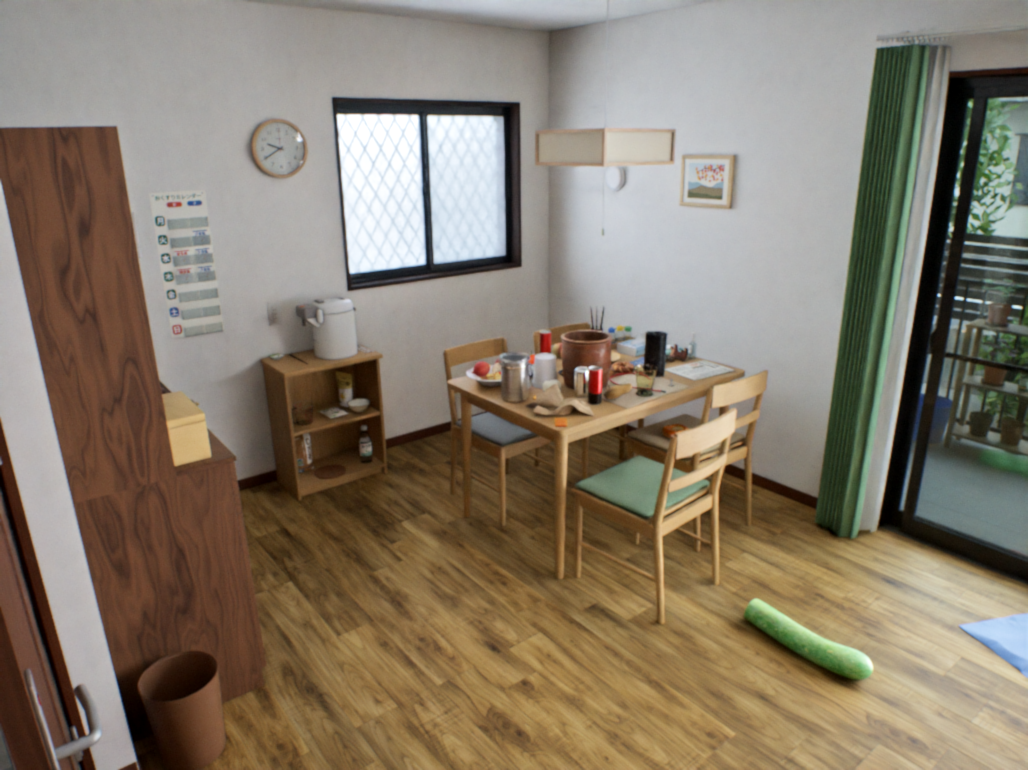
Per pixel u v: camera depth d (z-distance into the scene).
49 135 1.674
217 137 3.325
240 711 2.300
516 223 4.548
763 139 3.359
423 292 4.230
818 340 3.351
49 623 1.791
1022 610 2.726
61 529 1.763
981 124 2.702
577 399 2.971
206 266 3.431
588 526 3.416
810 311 3.353
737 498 3.661
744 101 3.395
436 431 4.530
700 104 3.592
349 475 3.848
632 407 2.949
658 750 2.133
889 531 3.319
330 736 2.200
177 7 3.087
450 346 4.445
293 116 3.517
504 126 4.395
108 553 1.994
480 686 2.405
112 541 1.993
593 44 4.067
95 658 1.890
